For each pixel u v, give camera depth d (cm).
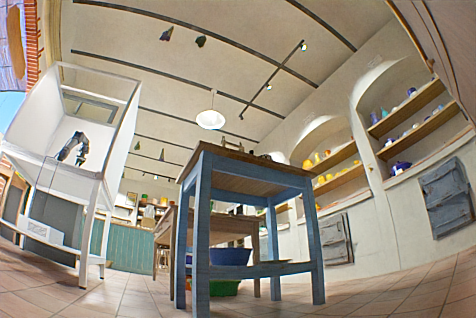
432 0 15.3
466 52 16.5
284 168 124.3
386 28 184.8
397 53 171.5
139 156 490.2
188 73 277.8
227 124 387.2
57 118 170.7
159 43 236.8
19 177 112.9
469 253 59.6
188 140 428.3
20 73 122.7
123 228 330.4
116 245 306.4
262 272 87.3
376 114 231.4
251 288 213.4
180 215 122.2
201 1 190.6
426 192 123.7
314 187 280.6
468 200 85.1
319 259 106.4
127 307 70.3
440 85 135.6
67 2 120.4
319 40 238.4
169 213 157.2
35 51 121.5
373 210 174.3
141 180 588.9
